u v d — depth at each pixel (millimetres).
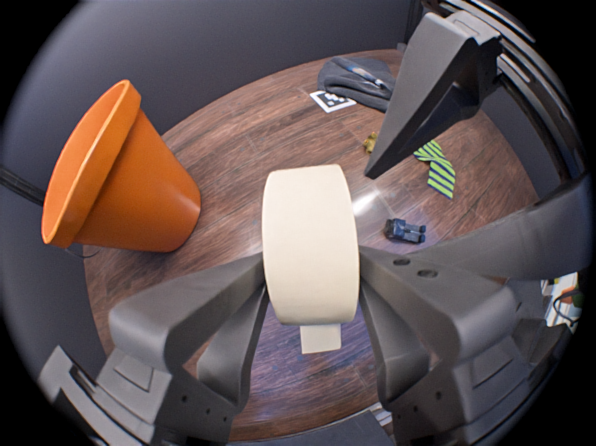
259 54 405
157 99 367
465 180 322
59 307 210
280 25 334
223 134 432
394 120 58
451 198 316
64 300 243
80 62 112
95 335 302
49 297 183
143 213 216
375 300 65
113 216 167
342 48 470
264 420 236
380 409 198
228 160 405
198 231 365
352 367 259
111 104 187
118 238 196
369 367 254
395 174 348
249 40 349
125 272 364
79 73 133
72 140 165
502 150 325
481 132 352
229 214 367
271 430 225
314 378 261
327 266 65
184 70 341
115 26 111
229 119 446
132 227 208
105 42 127
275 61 448
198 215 367
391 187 341
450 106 53
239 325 63
